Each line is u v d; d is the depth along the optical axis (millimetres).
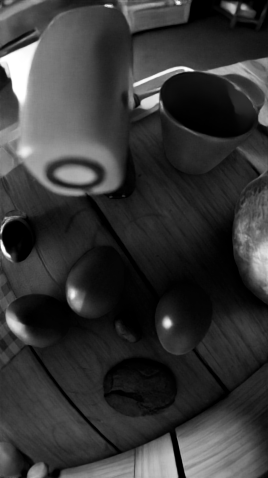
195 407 189
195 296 167
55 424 179
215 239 231
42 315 161
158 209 237
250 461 85
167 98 181
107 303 168
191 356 203
